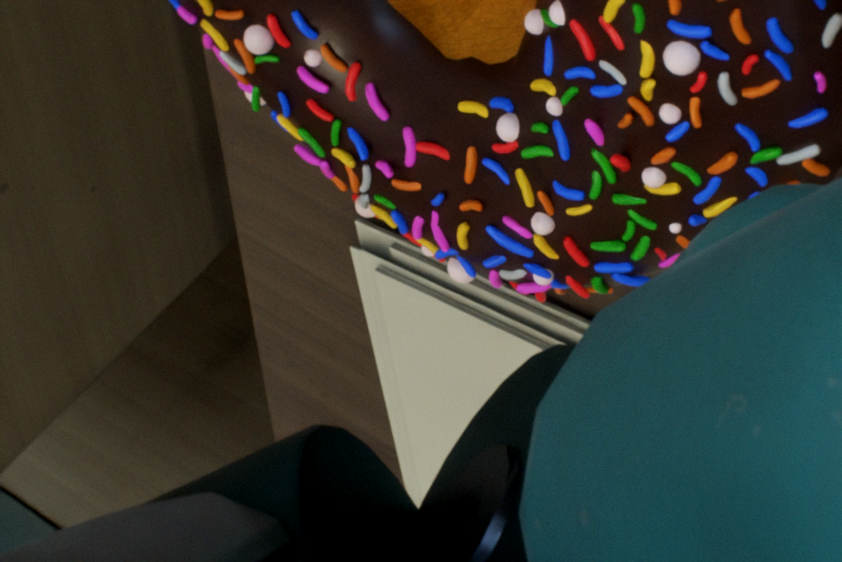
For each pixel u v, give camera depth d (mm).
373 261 331
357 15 229
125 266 592
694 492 56
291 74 235
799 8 182
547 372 76
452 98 225
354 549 73
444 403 344
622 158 202
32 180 536
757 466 53
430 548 77
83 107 540
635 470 59
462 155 224
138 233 590
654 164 203
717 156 199
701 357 57
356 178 237
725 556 54
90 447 969
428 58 228
